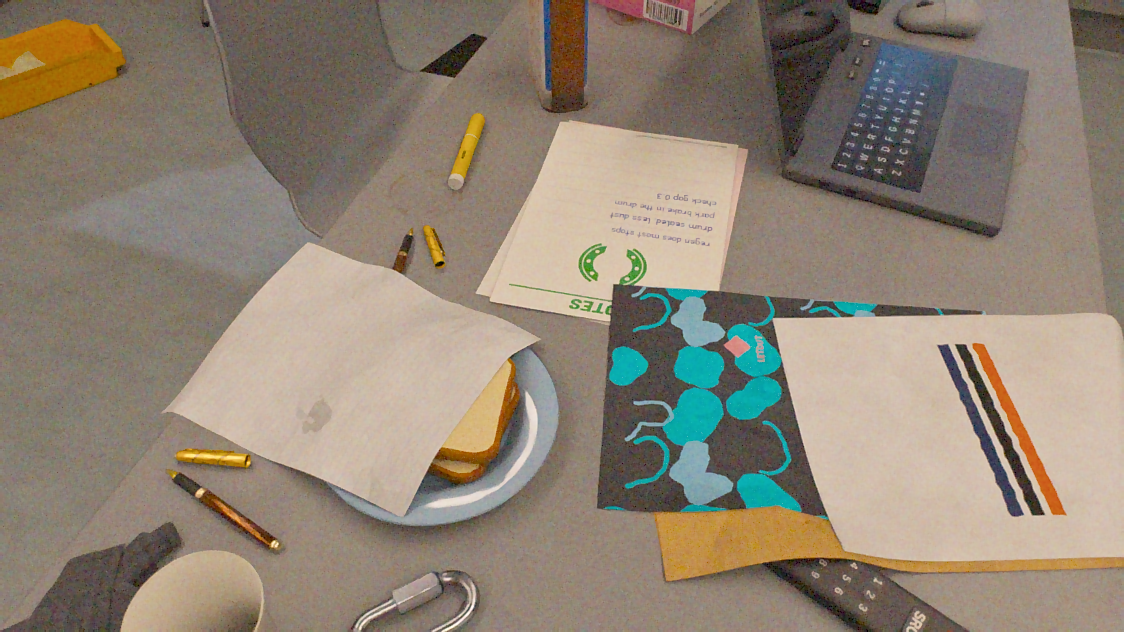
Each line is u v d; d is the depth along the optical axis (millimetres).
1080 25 2394
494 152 914
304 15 1247
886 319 736
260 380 695
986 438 650
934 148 890
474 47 2447
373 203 855
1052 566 579
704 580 575
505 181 879
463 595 568
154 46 2472
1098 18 2364
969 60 1013
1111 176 2032
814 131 912
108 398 1575
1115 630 550
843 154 882
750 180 879
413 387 648
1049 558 582
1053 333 726
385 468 602
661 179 877
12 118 2216
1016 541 590
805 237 817
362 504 597
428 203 855
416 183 877
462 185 875
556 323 740
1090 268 786
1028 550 585
